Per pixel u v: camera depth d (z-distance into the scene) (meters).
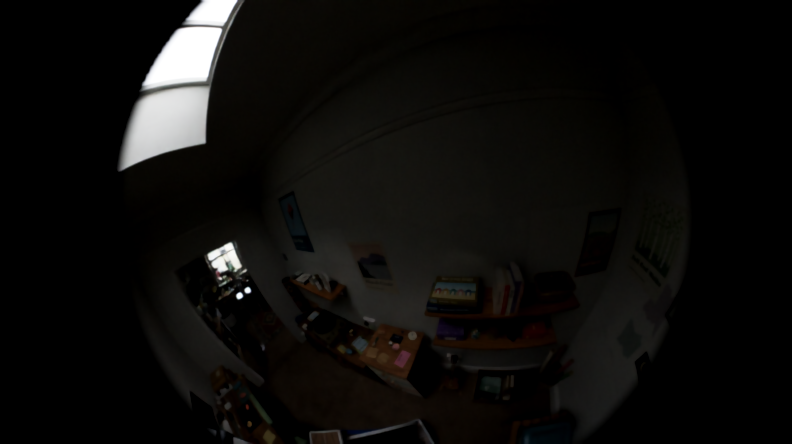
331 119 0.734
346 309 1.405
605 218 0.342
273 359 1.266
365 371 0.949
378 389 1.044
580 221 0.418
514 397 0.537
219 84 0.203
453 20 0.315
